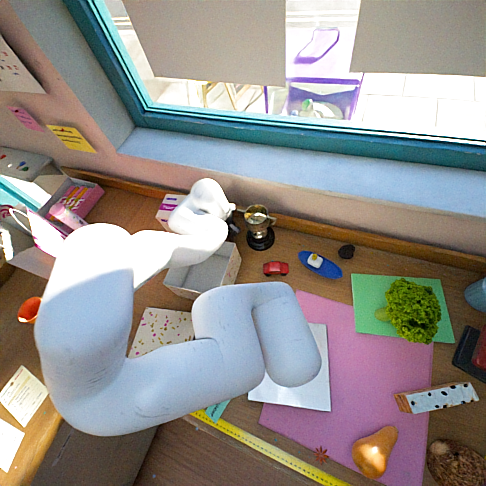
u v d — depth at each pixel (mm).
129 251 332
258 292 419
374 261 769
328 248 813
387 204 643
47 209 1071
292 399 618
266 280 793
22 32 609
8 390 753
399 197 632
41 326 231
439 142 633
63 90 741
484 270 688
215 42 631
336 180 689
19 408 723
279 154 772
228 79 700
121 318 260
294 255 820
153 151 874
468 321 654
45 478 723
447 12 440
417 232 710
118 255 314
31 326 845
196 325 376
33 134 1040
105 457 975
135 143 911
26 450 667
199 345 336
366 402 606
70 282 265
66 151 1062
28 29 599
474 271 707
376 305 697
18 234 804
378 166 689
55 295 252
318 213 794
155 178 981
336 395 621
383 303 697
